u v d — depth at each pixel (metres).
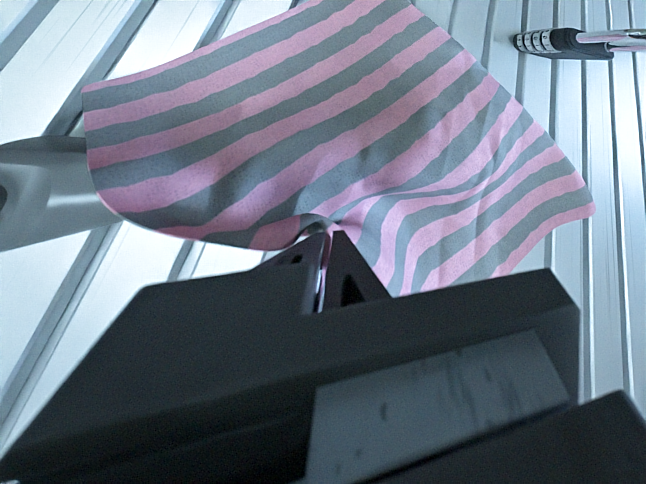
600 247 0.188
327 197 0.109
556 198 0.180
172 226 0.074
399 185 0.120
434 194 0.141
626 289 0.187
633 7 0.283
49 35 0.119
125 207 0.073
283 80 0.145
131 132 0.101
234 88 0.135
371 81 0.155
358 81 0.154
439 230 0.153
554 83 0.220
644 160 0.229
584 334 0.173
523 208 0.174
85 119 0.099
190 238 0.068
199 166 0.099
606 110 0.227
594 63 0.238
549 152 0.181
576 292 0.173
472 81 0.163
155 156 0.095
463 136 0.142
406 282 0.124
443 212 0.152
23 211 0.083
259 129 0.117
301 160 0.109
